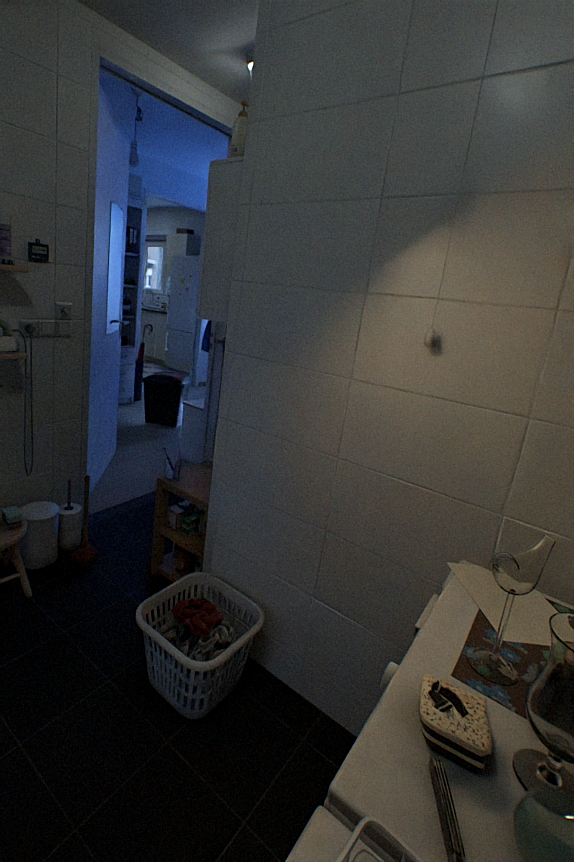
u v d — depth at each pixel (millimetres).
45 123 1772
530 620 750
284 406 1423
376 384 1221
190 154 4359
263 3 1321
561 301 940
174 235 6982
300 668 1493
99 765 1223
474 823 441
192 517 1956
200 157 4423
